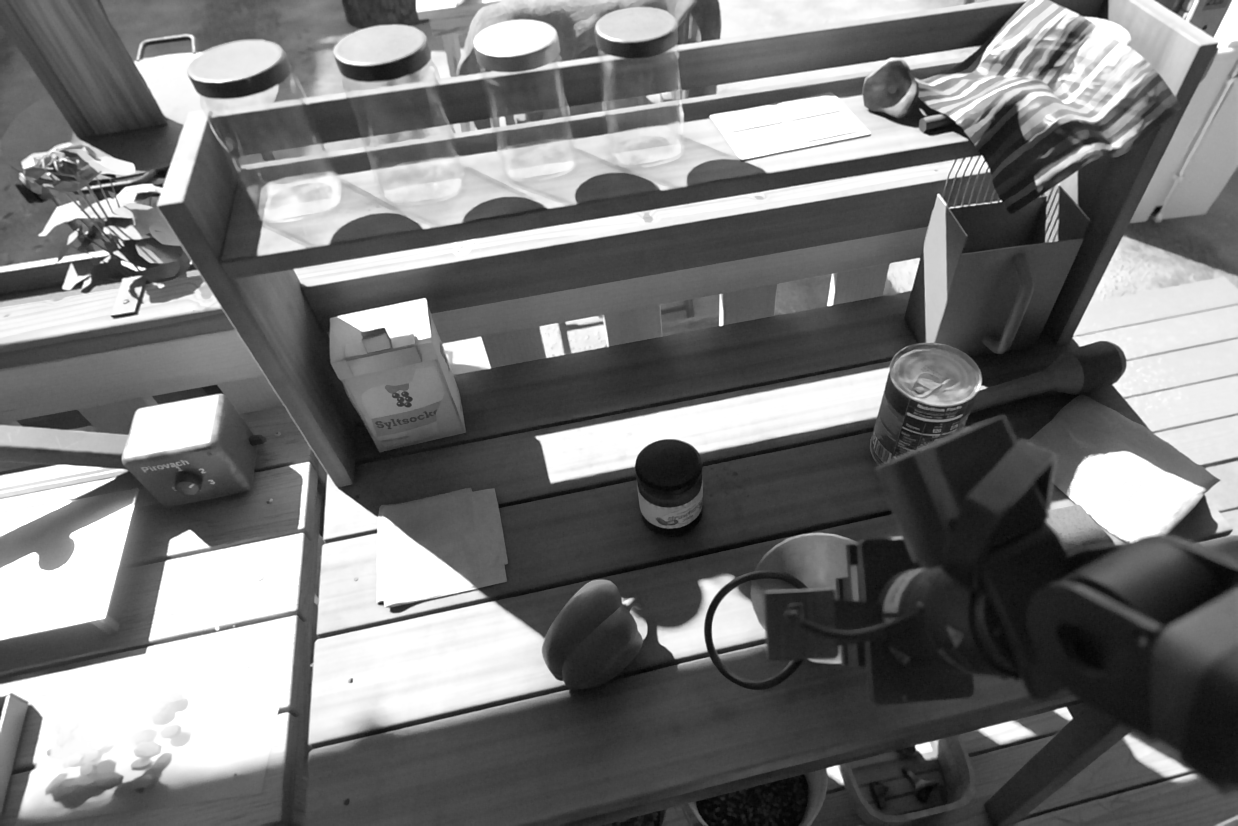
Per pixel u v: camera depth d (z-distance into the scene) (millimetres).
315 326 795
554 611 716
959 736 1272
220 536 784
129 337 791
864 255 932
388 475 825
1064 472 774
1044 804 1306
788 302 2143
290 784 639
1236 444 1767
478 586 733
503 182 643
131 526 796
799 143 660
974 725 949
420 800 615
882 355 911
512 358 945
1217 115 2048
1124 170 749
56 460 747
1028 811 1223
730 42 683
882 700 459
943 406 705
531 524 778
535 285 833
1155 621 289
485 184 643
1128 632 282
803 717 645
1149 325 2025
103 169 822
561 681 673
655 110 710
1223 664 252
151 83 1484
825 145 660
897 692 463
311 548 793
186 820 612
